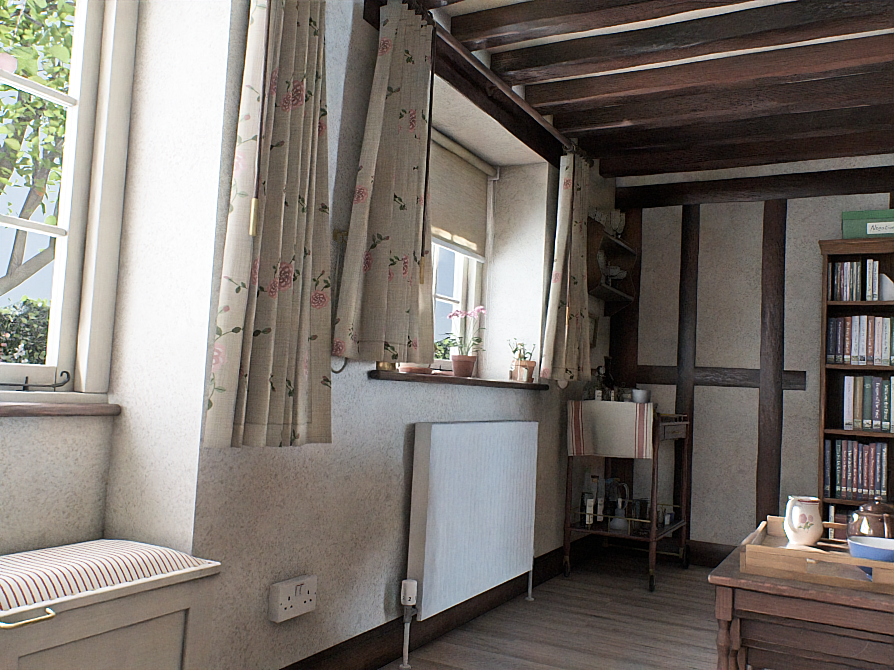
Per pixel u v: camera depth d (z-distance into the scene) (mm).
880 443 3599
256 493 1925
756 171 4197
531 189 3632
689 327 4287
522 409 3385
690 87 3044
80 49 1891
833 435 3900
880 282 3689
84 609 1418
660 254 4399
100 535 1871
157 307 1857
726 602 1420
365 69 2308
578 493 4050
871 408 3638
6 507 1668
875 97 3055
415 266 2318
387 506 2448
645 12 2487
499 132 3226
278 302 1802
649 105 3441
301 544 2080
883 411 3608
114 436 1888
